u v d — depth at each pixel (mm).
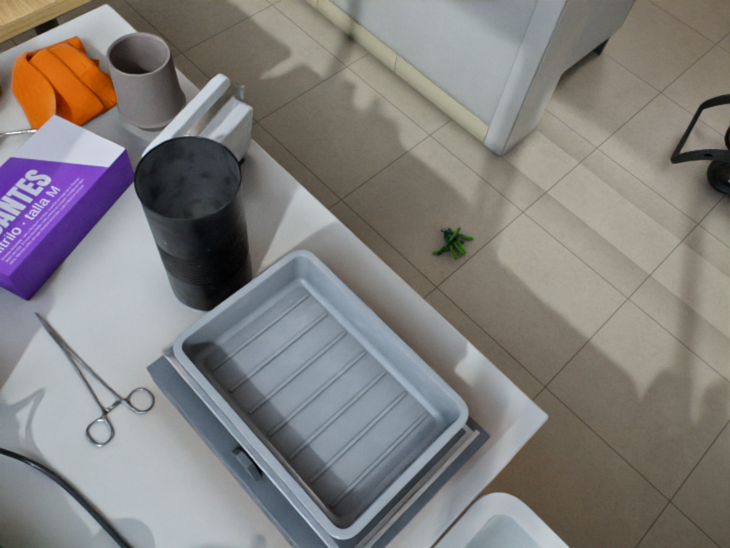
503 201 1994
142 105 831
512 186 2026
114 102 905
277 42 2246
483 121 2049
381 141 2069
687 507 1582
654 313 1845
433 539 663
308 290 702
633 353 1777
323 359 665
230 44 2221
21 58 876
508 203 1992
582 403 1691
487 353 1738
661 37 2442
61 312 749
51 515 642
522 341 1764
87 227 794
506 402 743
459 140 2100
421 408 648
